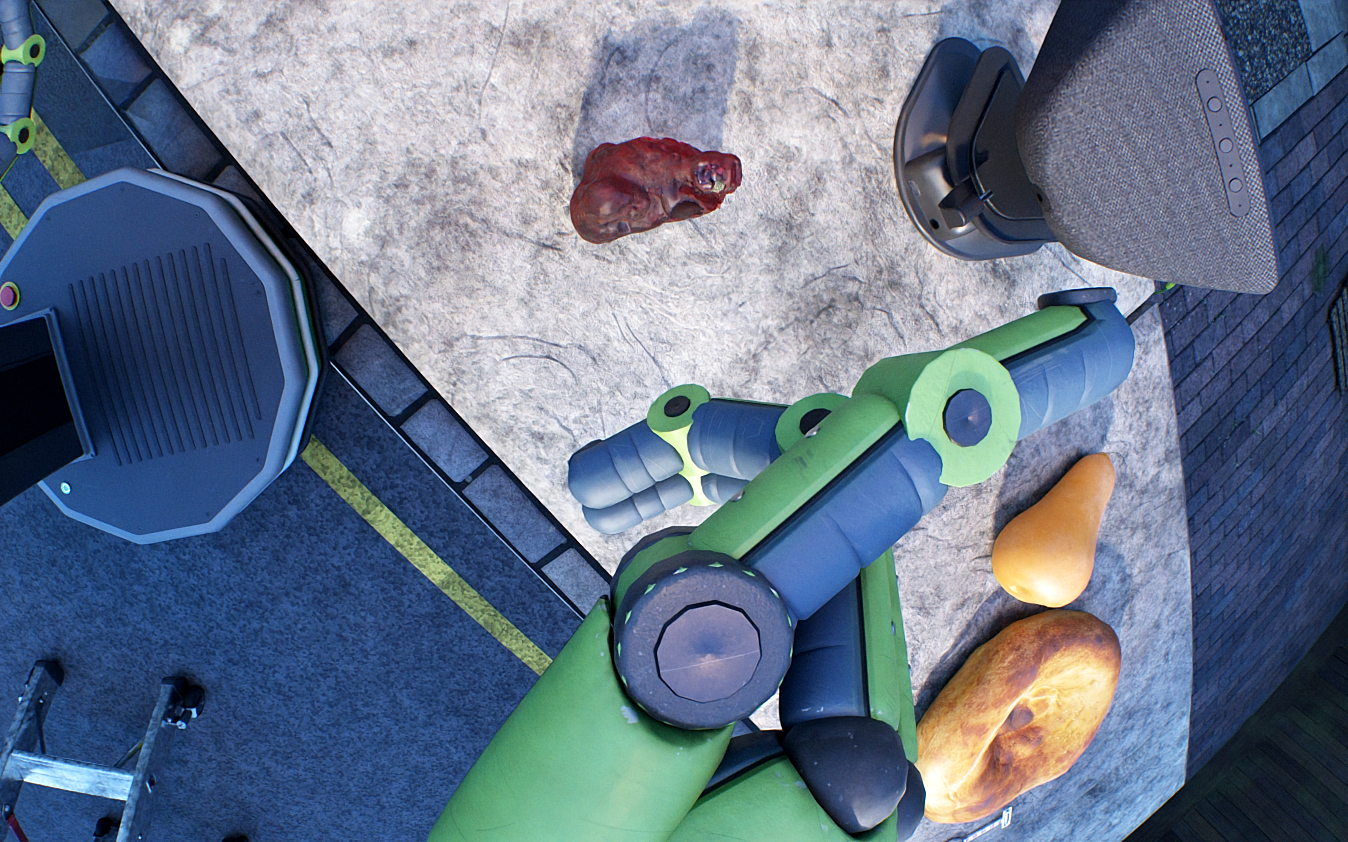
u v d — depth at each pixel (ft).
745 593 0.216
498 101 0.721
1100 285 1.053
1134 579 1.485
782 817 0.218
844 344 0.996
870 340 1.003
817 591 0.229
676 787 0.218
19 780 3.111
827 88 0.798
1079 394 0.231
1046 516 1.124
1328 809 7.575
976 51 0.791
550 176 0.783
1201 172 0.515
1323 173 4.579
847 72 0.791
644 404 0.966
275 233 2.851
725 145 0.812
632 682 0.219
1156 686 1.795
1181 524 1.450
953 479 0.226
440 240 0.788
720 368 0.967
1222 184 0.511
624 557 0.271
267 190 0.710
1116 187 0.583
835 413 0.242
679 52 0.739
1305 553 7.799
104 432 2.575
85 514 2.709
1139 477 1.321
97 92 2.366
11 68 0.413
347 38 0.631
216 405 2.703
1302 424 6.271
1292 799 8.263
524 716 0.238
